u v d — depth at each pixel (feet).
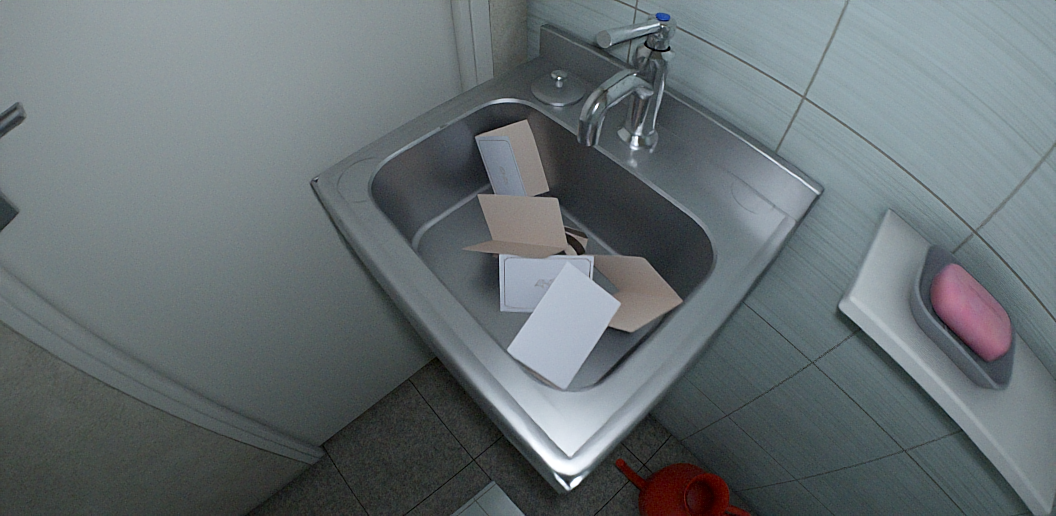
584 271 1.485
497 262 1.683
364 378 3.025
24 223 0.792
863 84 0.875
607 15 1.440
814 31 0.903
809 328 1.522
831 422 1.664
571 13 1.565
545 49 1.758
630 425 0.944
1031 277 0.651
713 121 1.329
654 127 1.494
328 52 1.349
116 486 1.561
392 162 1.481
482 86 1.675
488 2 1.584
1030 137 0.533
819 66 0.953
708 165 1.418
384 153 1.470
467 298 1.596
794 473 2.131
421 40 1.593
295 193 1.643
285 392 2.423
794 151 1.182
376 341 2.825
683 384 2.649
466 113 1.590
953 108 0.690
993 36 0.508
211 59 1.054
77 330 1.091
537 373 1.368
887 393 1.303
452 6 1.557
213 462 2.138
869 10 0.743
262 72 1.216
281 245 1.752
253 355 2.021
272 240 1.697
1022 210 0.623
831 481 1.863
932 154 0.801
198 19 0.941
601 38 1.001
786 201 1.267
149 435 1.610
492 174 1.734
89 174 0.927
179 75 1.003
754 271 1.167
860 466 1.613
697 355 1.039
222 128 1.231
